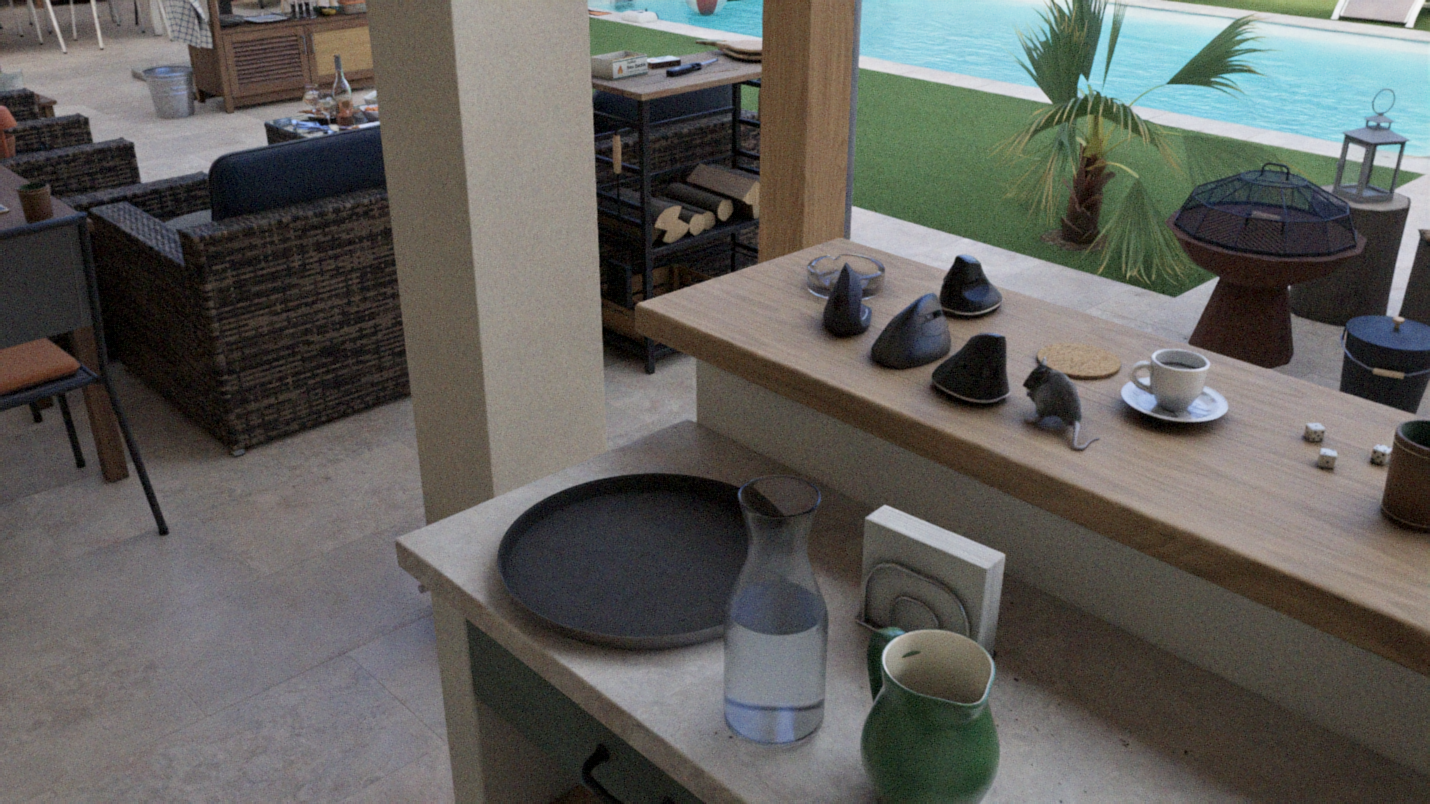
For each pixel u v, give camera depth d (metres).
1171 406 1.404
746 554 1.481
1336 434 1.378
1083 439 1.366
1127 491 1.264
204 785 2.406
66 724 2.562
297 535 3.218
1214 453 1.337
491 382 2.485
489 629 1.399
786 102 2.681
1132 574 1.328
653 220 3.922
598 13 10.872
